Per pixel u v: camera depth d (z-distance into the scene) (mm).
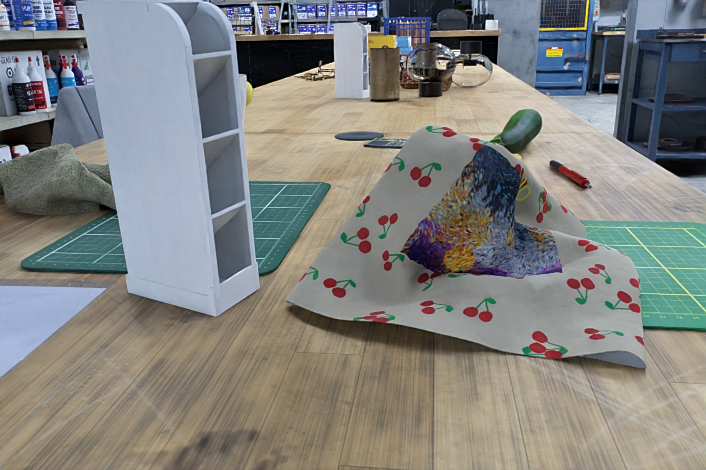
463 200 402
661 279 442
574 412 296
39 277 478
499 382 322
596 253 424
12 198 654
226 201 426
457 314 372
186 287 411
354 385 323
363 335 375
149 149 384
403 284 409
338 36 1643
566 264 419
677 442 273
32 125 3355
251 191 710
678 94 4094
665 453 266
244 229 422
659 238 526
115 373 339
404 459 266
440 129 430
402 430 286
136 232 418
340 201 671
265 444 278
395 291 407
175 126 367
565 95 8848
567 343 354
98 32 372
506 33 6853
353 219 432
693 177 4016
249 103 1525
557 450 270
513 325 367
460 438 279
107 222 605
